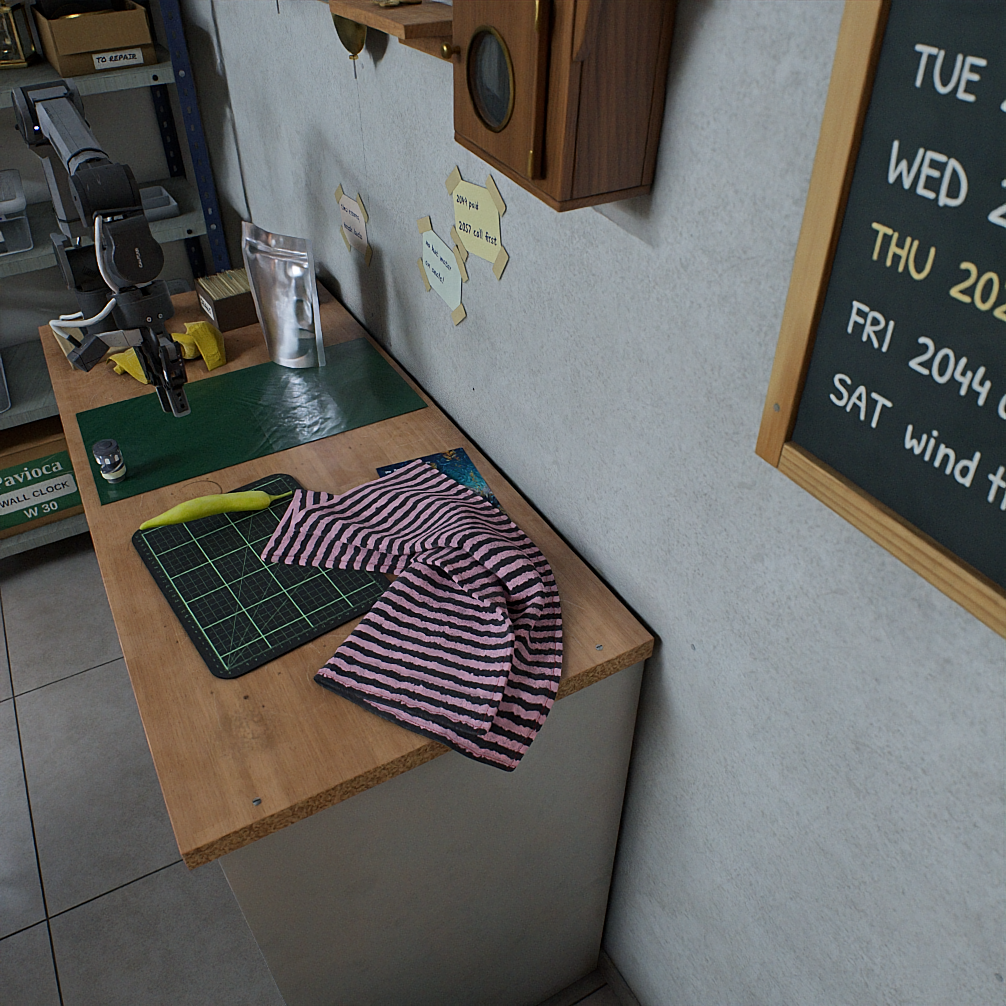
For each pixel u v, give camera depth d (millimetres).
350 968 1012
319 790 771
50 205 2071
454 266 1090
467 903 1069
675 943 1154
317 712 840
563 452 990
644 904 1208
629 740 1041
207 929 1525
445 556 956
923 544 546
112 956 1482
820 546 658
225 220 2331
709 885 1008
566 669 883
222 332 1472
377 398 1297
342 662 878
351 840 857
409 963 1085
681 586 856
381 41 1071
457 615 932
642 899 1209
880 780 679
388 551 1003
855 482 593
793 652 729
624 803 1157
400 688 853
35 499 2159
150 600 963
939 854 643
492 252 985
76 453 1192
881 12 454
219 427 1238
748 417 686
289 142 1565
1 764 1797
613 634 920
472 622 924
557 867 1145
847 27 473
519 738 842
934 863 651
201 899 1570
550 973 1368
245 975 1461
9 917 1533
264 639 912
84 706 1922
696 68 611
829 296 561
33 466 2110
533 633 915
